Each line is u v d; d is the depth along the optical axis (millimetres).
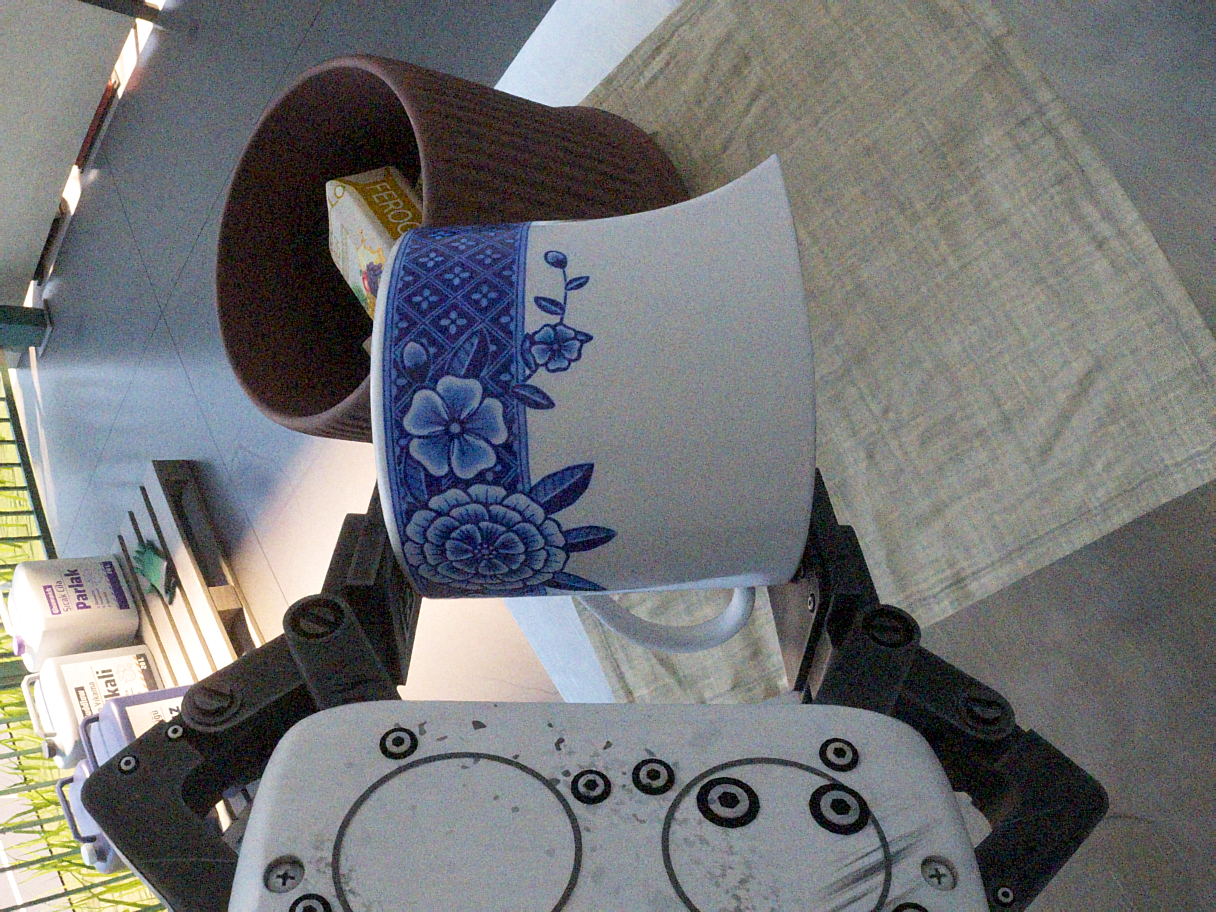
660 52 451
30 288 3417
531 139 347
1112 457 326
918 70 370
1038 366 344
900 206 377
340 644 138
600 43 476
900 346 379
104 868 2002
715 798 109
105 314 2872
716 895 97
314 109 374
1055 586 340
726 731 120
